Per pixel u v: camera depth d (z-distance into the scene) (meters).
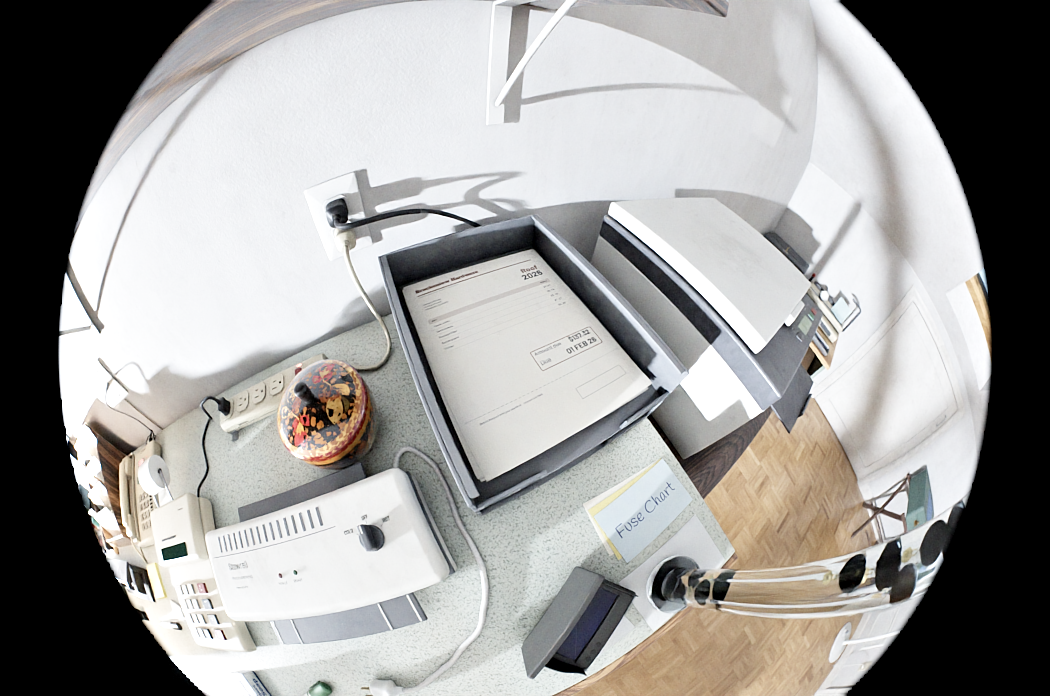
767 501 0.962
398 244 0.386
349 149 0.242
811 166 0.841
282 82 0.127
